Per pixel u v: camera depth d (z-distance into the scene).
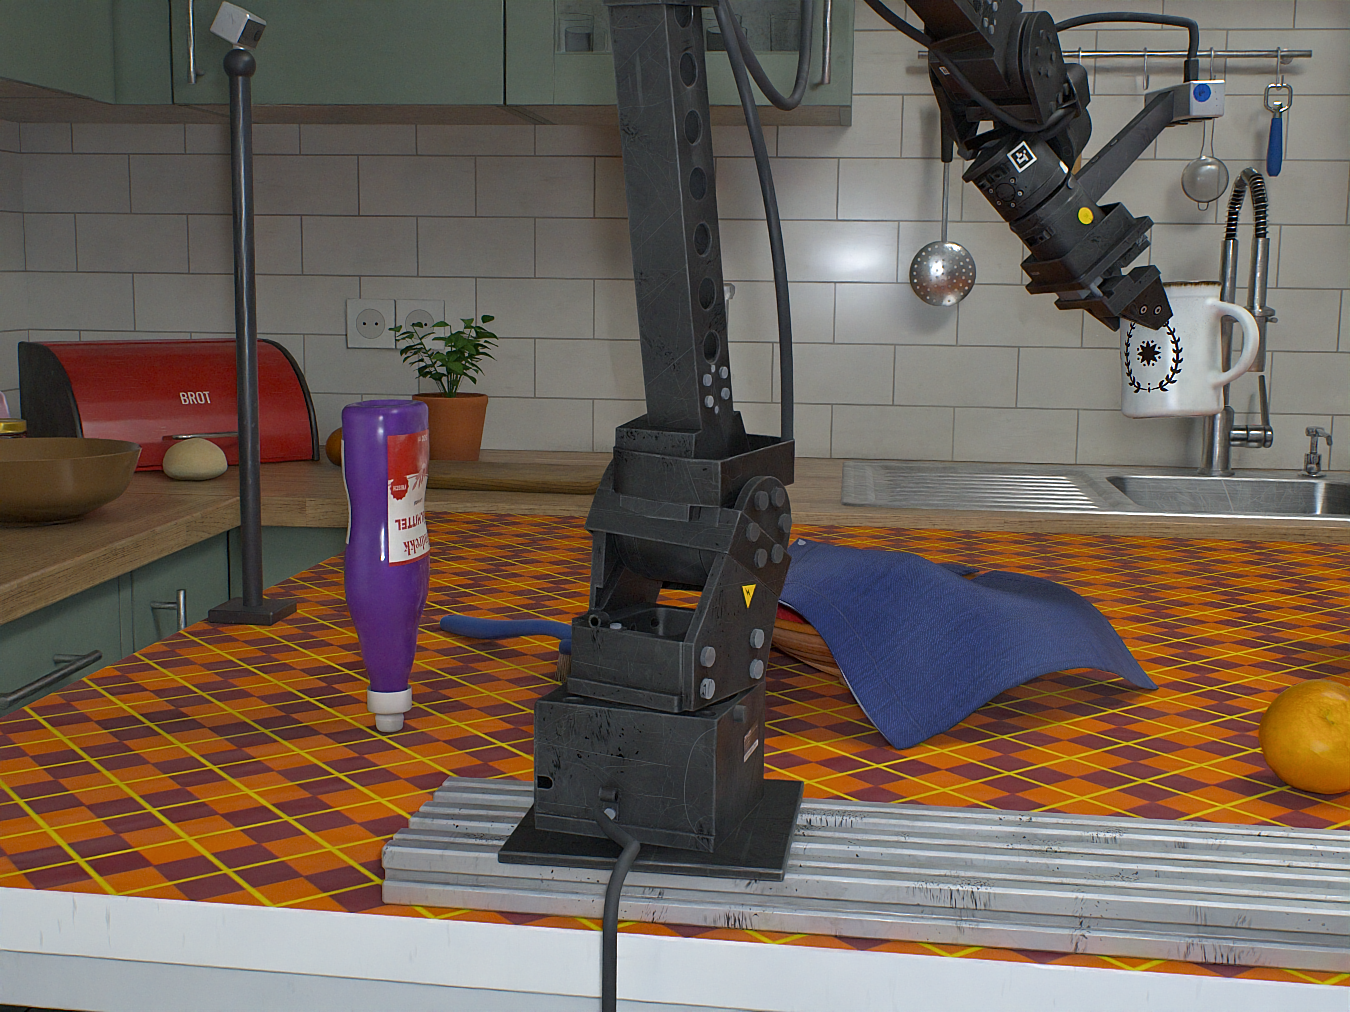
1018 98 1.151
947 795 0.993
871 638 1.114
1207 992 0.743
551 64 2.338
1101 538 1.960
